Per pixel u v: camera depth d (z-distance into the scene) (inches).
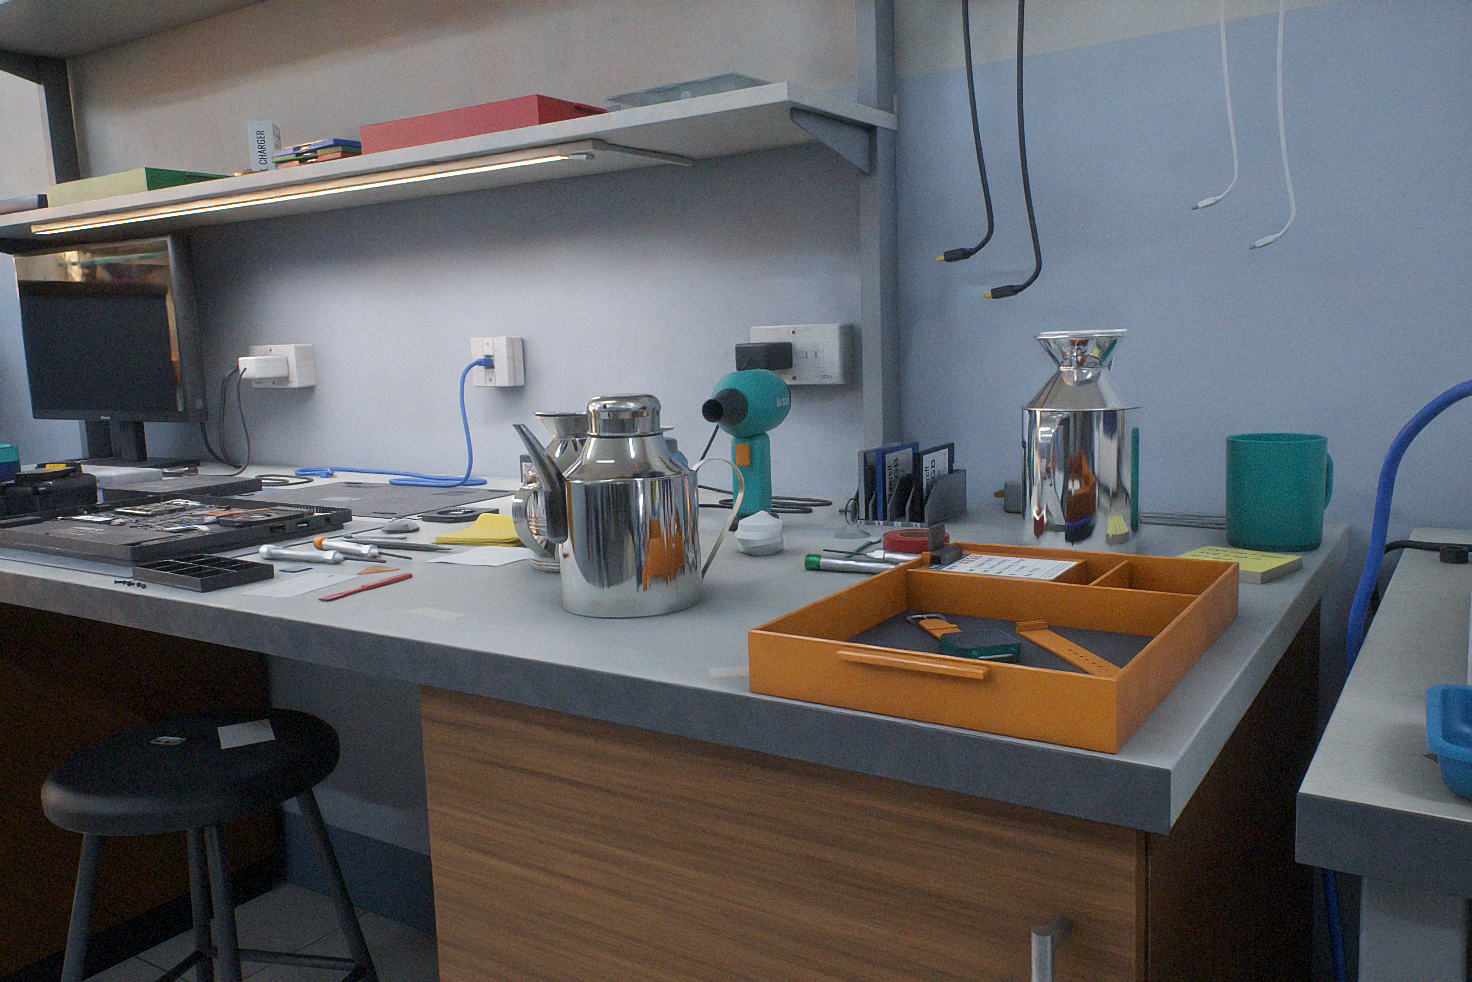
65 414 81.18
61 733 70.06
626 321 60.24
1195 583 30.60
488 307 65.59
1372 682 24.43
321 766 55.11
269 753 54.59
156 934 76.09
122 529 47.78
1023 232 48.05
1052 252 47.50
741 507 45.56
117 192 68.20
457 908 33.08
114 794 50.53
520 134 49.92
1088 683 20.93
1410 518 41.73
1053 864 22.79
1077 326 47.33
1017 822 23.09
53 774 53.43
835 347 52.04
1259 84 42.54
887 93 49.35
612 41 58.33
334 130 70.72
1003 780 21.85
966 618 30.22
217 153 77.39
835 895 25.77
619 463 32.24
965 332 50.02
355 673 76.77
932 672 22.64
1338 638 43.55
